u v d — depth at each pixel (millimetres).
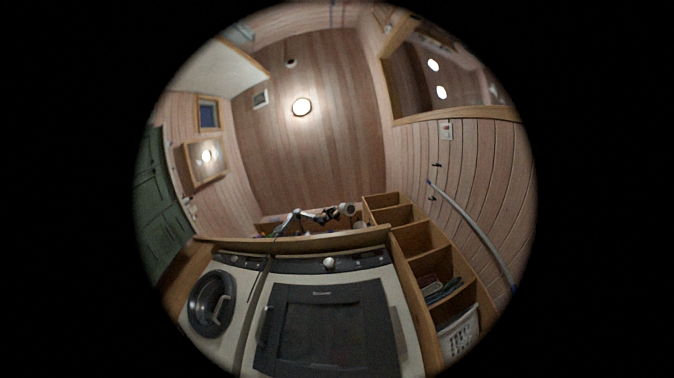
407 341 138
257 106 1318
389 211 1179
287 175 1945
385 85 970
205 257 489
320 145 1737
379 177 1975
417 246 1010
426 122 670
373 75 1120
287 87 1259
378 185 2041
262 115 1444
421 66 1020
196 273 351
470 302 221
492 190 249
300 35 671
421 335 142
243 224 1673
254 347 129
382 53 630
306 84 1261
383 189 2076
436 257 624
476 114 209
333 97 1387
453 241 584
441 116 479
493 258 196
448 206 649
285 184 2018
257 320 241
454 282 372
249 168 1851
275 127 1565
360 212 1493
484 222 311
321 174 1951
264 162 1821
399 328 179
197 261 430
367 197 1481
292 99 1371
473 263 346
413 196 1181
